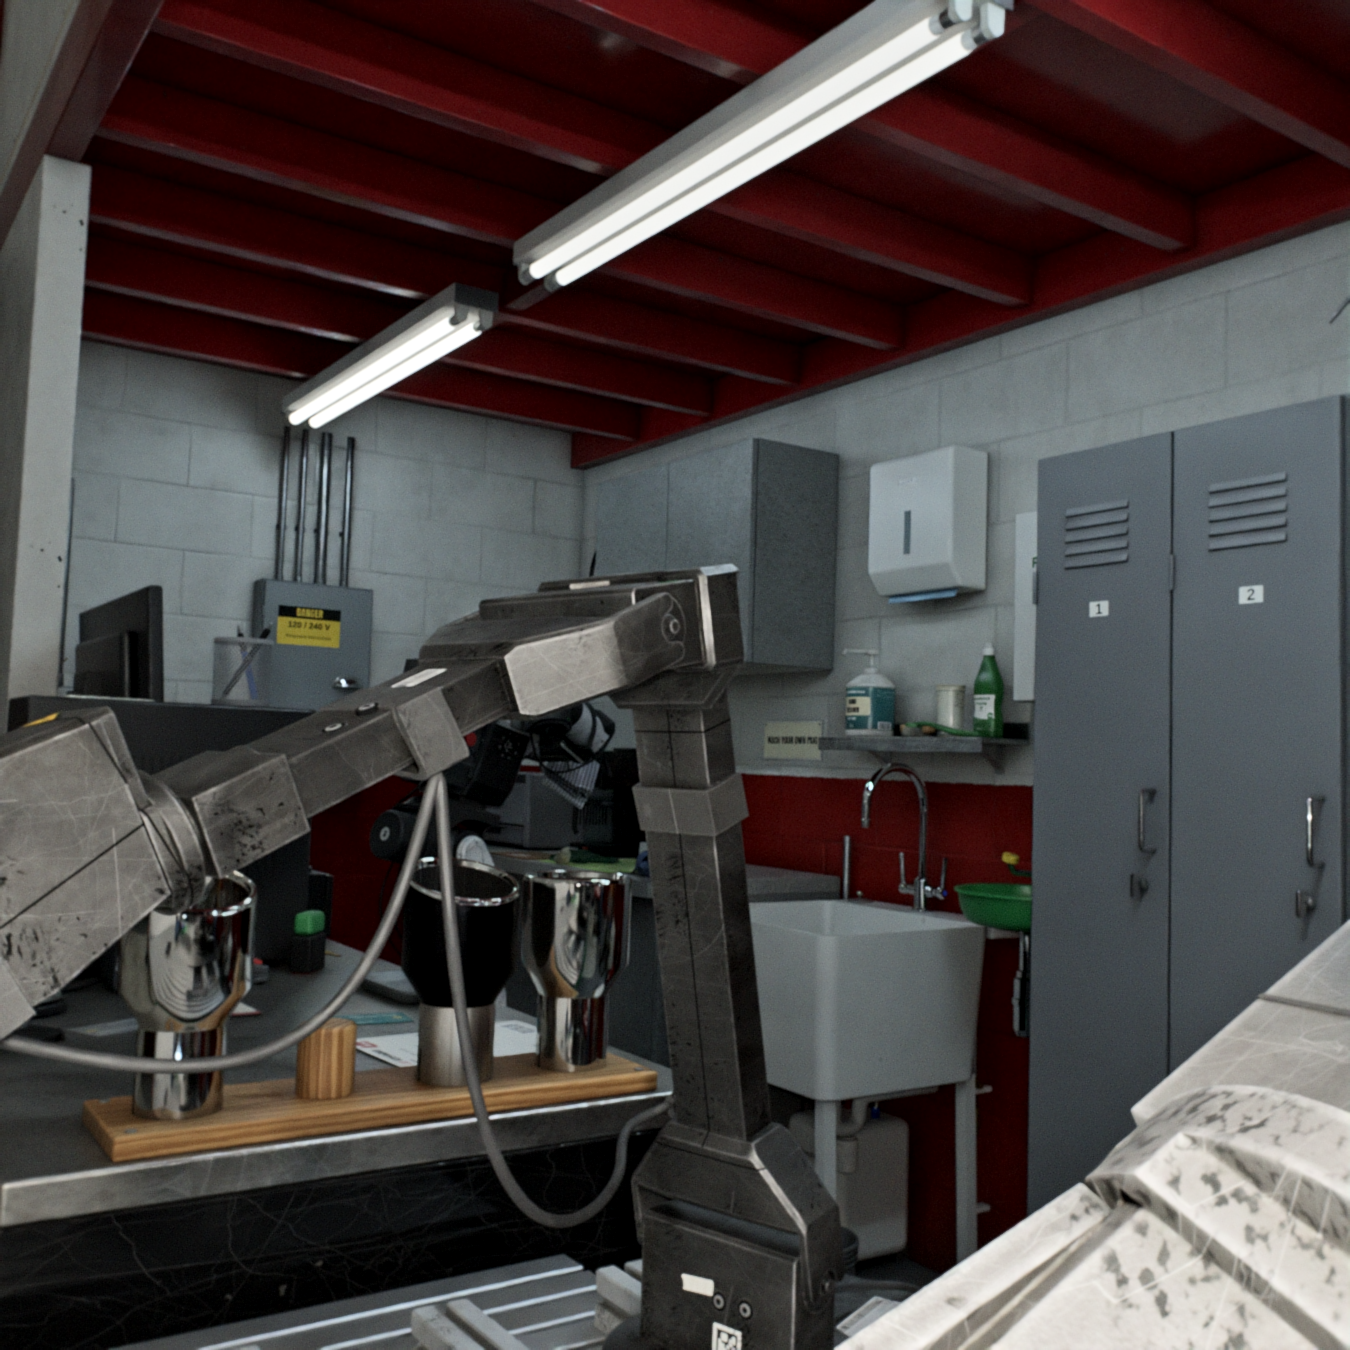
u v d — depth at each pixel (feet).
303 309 11.028
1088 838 7.675
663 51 6.574
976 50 6.531
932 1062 9.328
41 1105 3.593
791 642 11.601
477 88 7.391
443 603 14.808
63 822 1.180
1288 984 0.403
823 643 11.808
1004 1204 9.865
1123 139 8.073
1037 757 8.025
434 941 3.687
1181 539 7.289
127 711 5.663
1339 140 7.273
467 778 10.073
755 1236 1.974
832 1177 8.827
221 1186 3.219
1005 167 7.780
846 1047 8.874
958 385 10.814
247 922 3.387
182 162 8.819
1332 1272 0.279
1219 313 8.847
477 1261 3.589
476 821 10.521
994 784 10.214
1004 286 9.776
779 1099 11.127
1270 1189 0.292
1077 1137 7.602
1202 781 7.084
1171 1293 0.290
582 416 14.115
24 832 1.154
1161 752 7.306
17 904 1.145
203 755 1.420
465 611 14.955
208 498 13.403
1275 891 6.700
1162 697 7.324
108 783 1.214
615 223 8.041
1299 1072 0.362
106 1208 3.072
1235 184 8.589
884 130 7.313
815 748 11.987
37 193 7.921
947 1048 9.409
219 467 13.477
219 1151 3.236
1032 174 7.913
